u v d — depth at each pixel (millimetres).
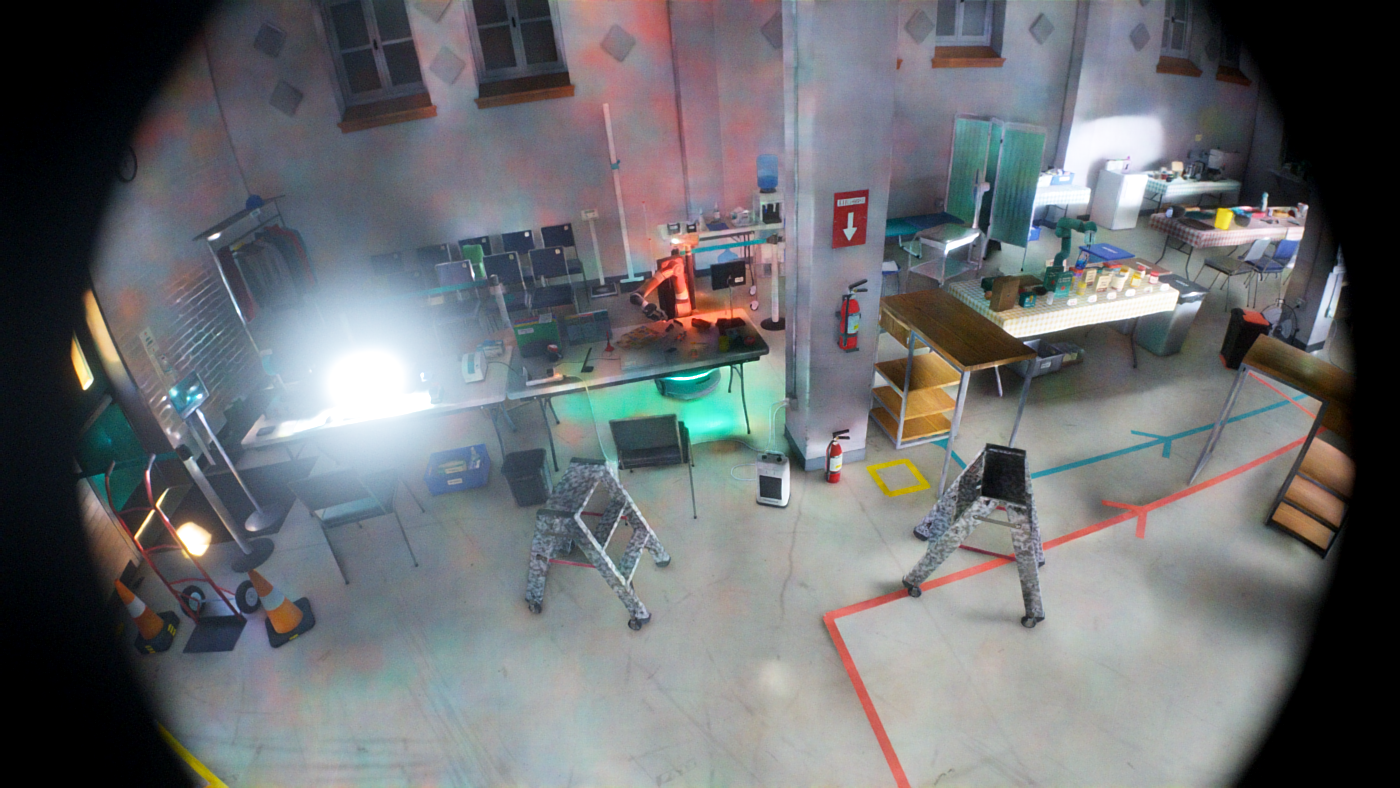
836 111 2699
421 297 6233
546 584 3256
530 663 2826
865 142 2811
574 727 2530
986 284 4467
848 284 3226
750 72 6286
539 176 6390
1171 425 4020
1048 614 2819
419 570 3396
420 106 5727
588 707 2611
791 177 3150
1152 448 3823
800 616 2960
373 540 3635
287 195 5814
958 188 7417
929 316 3617
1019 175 6286
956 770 2234
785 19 2760
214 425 4713
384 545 3592
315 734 2498
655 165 6615
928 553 2848
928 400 4100
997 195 6610
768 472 3513
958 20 6645
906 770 2260
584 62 5866
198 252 4742
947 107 6970
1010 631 2764
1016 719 2384
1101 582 2942
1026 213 6400
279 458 4509
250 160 5518
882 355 5212
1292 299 4757
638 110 6252
